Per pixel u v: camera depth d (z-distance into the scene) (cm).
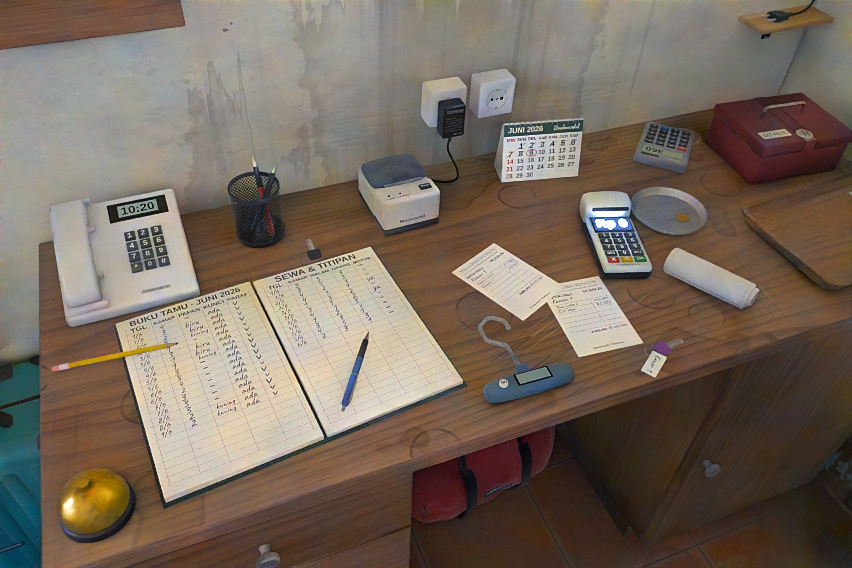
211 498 84.9
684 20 136.2
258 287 109.1
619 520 163.0
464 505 156.2
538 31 125.6
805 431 142.2
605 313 108.8
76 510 78.5
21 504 121.8
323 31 111.0
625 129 147.2
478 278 113.5
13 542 127.9
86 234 105.7
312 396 94.8
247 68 110.4
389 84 121.7
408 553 111.6
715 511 155.7
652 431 140.8
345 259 114.5
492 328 106.0
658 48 138.5
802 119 135.7
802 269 116.4
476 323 106.7
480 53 124.3
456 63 123.8
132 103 107.5
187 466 86.4
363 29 113.2
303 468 88.2
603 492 167.2
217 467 86.4
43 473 86.6
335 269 112.7
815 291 113.9
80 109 105.2
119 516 80.8
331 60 114.8
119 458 88.4
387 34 115.3
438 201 119.3
